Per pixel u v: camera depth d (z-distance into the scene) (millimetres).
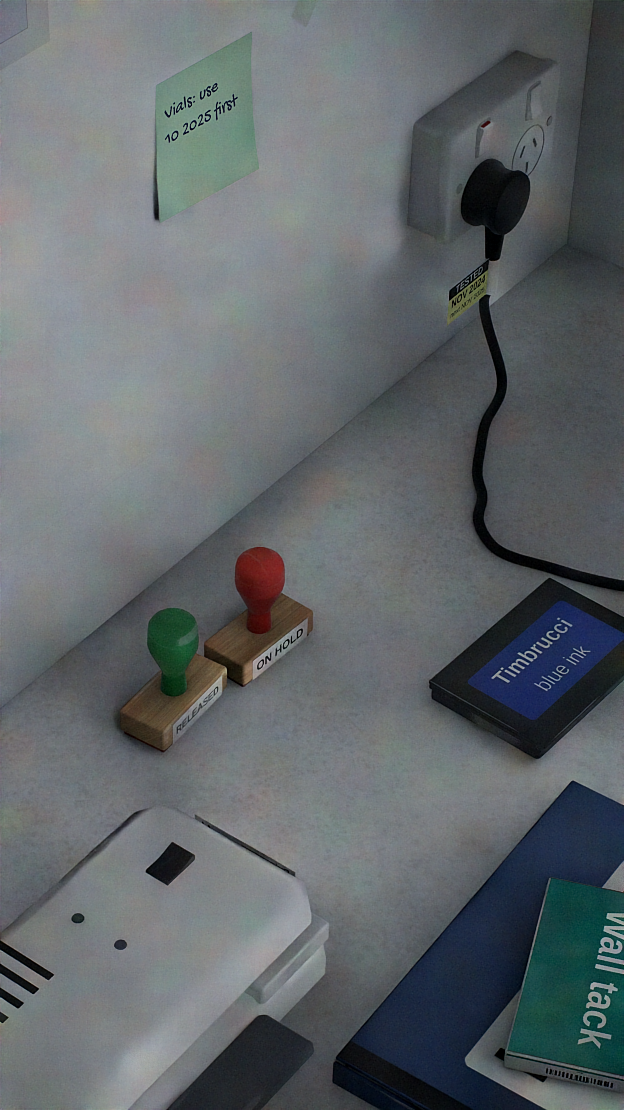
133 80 1169
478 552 1413
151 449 1324
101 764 1278
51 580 1296
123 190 1201
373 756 1287
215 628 1359
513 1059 1109
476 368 1547
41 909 1109
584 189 1622
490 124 1419
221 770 1277
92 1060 1045
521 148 1472
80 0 1110
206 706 1303
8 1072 1039
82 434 1262
